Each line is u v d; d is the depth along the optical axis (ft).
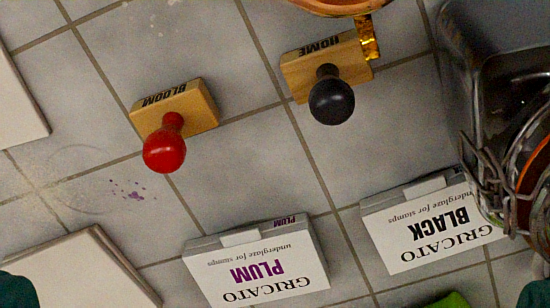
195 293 1.583
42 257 1.449
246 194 1.375
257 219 1.421
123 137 1.285
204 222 1.429
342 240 1.459
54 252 1.437
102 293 1.524
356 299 1.590
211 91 1.215
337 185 1.356
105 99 1.228
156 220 1.427
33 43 1.151
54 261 1.456
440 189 1.278
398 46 1.149
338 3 0.777
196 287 1.568
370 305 1.605
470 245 1.375
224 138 1.284
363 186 1.357
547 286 0.295
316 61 1.100
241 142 1.289
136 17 1.119
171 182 1.357
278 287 1.465
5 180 1.362
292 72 1.114
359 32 0.891
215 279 1.451
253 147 1.297
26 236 1.470
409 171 1.330
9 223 1.444
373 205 1.342
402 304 1.603
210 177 1.347
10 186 1.372
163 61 1.175
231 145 1.294
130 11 1.112
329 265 1.512
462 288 1.565
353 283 1.552
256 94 1.218
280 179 1.348
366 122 1.255
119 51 1.162
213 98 1.225
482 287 1.563
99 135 1.282
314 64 1.103
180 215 1.417
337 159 1.313
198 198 1.384
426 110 1.235
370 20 0.870
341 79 1.014
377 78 1.192
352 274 1.531
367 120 1.252
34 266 1.470
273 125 1.262
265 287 1.465
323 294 1.579
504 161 0.834
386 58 1.165
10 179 1.360
